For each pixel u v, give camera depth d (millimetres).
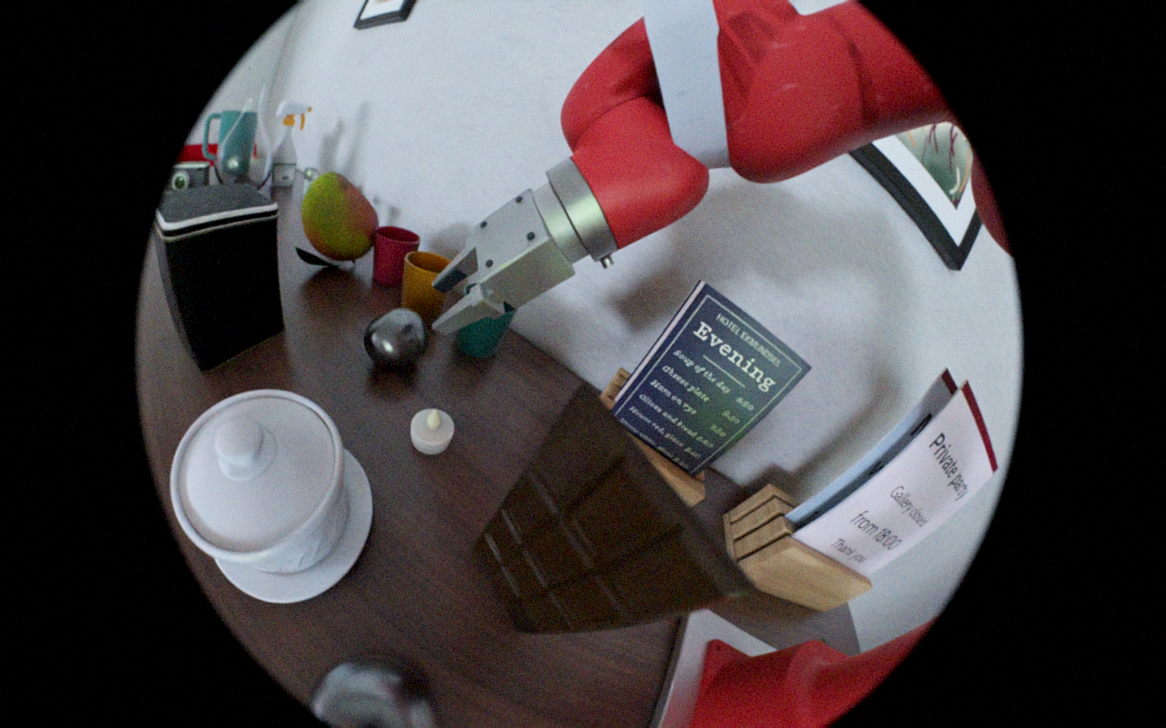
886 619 333
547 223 156
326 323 227
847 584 171
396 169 402
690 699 97
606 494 68
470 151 344
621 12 202
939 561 229
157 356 69
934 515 123
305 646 53
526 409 294
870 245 207
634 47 91
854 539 168
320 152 472
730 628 155
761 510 241
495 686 87
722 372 172
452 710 66
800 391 298
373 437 176
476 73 291
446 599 119
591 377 406
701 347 173
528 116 298
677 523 54
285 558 62
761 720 55
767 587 206
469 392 271
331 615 75
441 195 388
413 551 132
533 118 297
